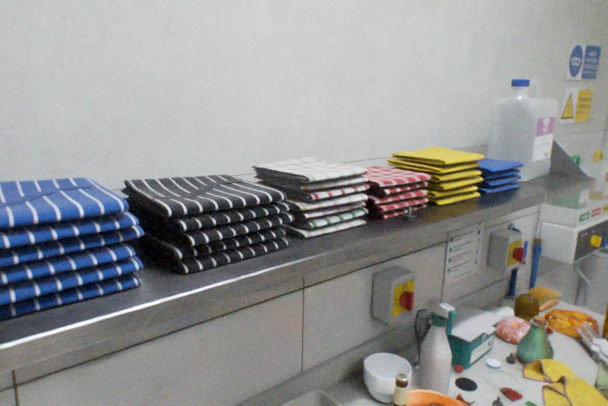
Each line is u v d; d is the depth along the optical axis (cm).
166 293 60.0
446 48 133.9
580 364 140.9
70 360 83.3
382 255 134.1
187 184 79.4
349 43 110.1
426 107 133.5
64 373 83.1
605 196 202.5
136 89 81.2
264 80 97.1
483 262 172.9
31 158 73.3
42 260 55.6
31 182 67.4
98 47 76.2
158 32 81.7
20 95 70.8
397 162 112.2
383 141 124.6
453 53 136.4
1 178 71.3
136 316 56.5
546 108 134.6
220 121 92.5
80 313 54.7
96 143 78.8
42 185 66.6
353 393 125.1
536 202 120.7
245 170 98.4
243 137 96.5
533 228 194.2
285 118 102.4
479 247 168.2
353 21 109.6
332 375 126.8
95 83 76.9
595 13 190.8
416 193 99.1
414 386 128.6
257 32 94.0
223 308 101.9
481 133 154.7
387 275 130.7
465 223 100.7
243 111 95.4
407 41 122.8
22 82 70.6
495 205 108.3
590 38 192.7
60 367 82.4
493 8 144.8
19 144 71.9
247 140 97.3
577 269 203.8
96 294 58.0
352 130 116.4
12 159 71.7
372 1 112.2
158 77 83.2
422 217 97.0
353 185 88.7
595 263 234.2
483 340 139.7
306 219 83.4
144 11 79.6
